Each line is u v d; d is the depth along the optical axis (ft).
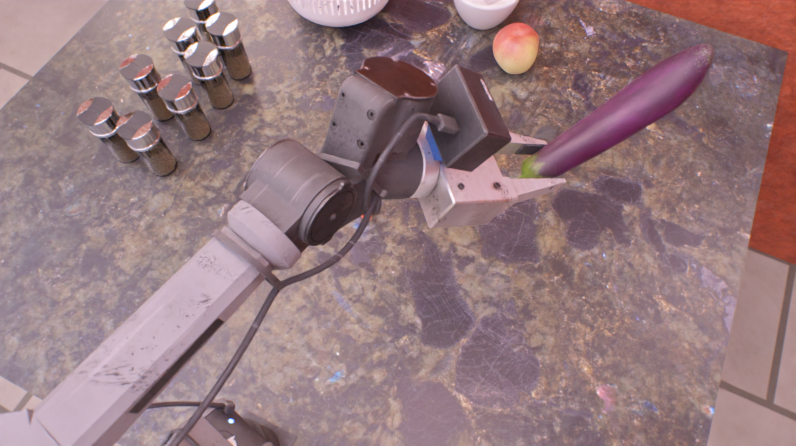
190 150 2.956
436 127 1.380
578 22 3.394
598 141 1.727
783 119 4.038
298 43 3.304
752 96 3.142
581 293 2.606
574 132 1.745
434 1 3.469
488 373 2.436
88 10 6.811
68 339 2.494
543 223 2.771
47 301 2.574
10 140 2.979
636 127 1.727
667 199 2.837
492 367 2.448
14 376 2.420
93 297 2.584
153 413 2.353
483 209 1.517
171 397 2.383
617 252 2.702
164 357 1.051
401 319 2.544
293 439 2.296
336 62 3.239
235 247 1.106
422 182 1.446
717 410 4.726
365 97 1.180
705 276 2.648
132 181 2.868
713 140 3.004
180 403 1.831
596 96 3.136
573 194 2.847
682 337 2.514
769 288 5.225
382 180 1.371
